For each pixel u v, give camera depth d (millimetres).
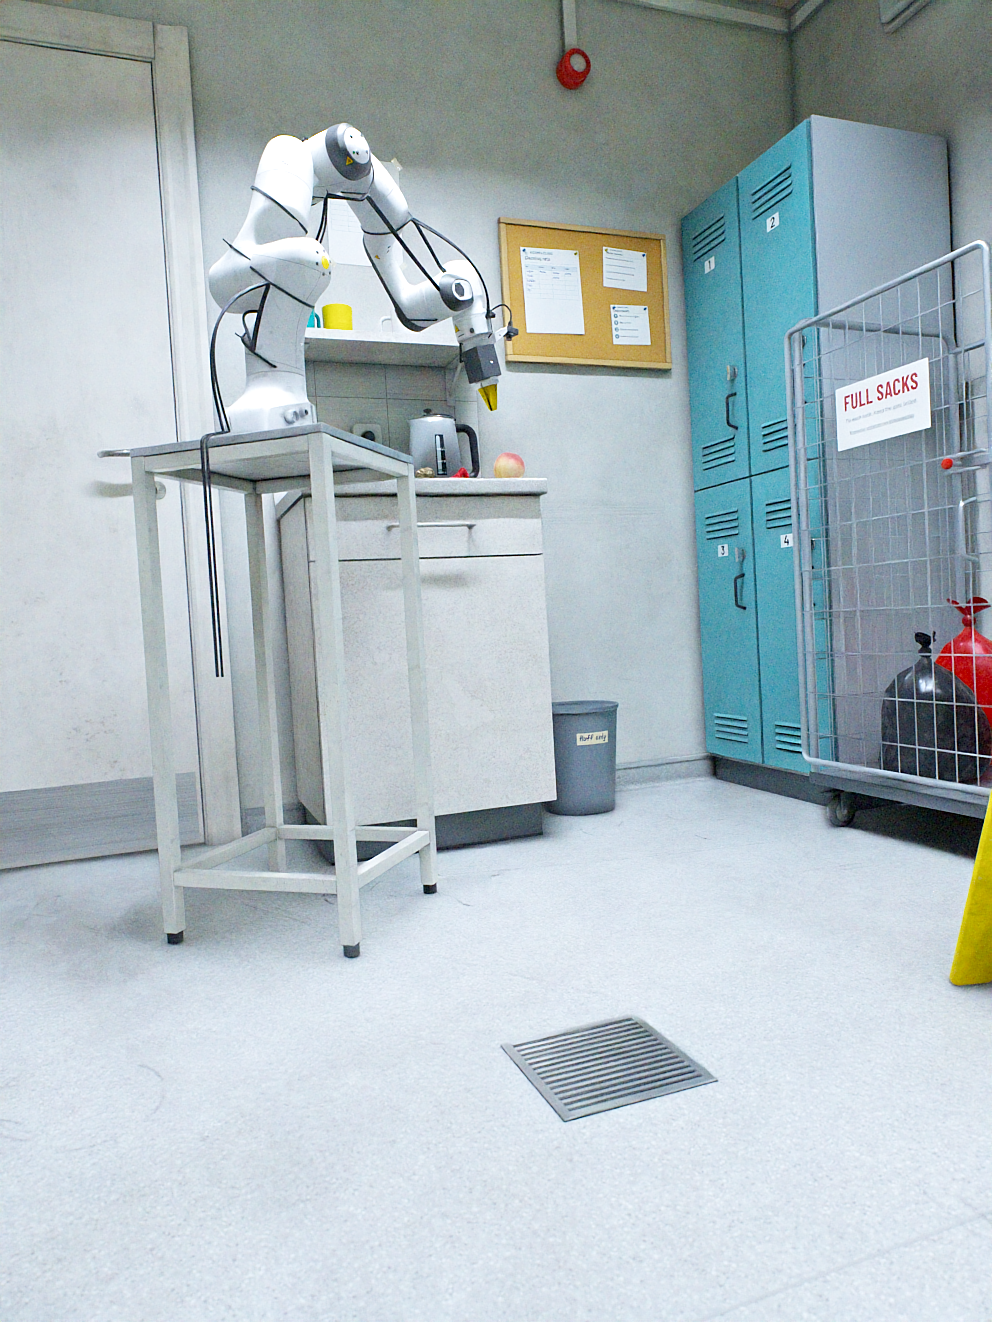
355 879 1544
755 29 2988
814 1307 720
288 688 2495
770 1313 717
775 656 2567
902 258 2424
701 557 2881
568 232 2746
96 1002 1410
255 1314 746
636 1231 820
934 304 2465
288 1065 1171
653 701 2894
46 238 2267
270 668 1975
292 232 1745
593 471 2808
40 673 2278
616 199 2821
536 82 2722
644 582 2876
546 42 2731
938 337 2407
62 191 2278
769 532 2556
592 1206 858
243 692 2454
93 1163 975
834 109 2873
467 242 2655
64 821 2301
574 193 2771
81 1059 1220
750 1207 844
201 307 2380
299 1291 769
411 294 2140
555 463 2763
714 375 2752
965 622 2247
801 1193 860
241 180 2431
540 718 2253
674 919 1639
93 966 1567
